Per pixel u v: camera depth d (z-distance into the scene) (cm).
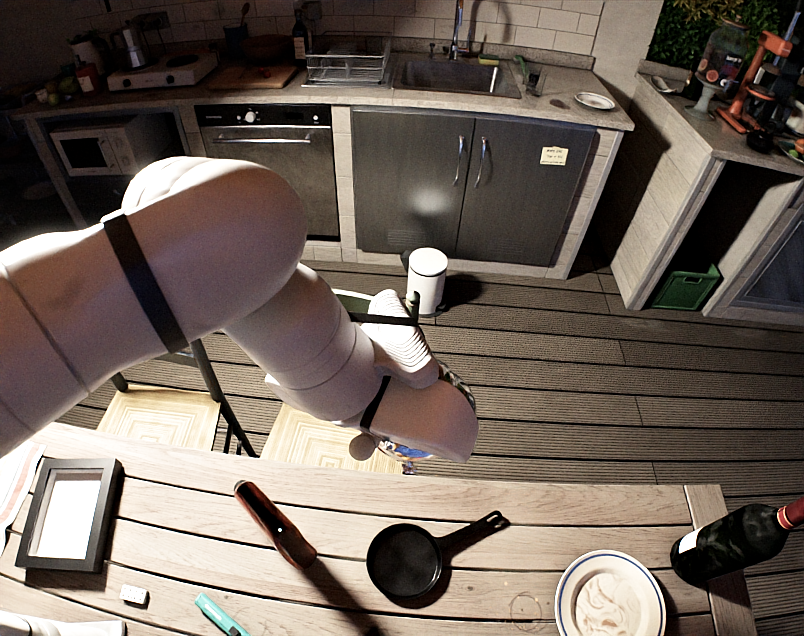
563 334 196.9
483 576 65.9
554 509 73.2
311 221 207.6
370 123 165.6
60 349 13.8
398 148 172.9
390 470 109.0
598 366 184.9
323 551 68.6
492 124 160.6
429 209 194.6
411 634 60.1
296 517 72.4
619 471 152.1
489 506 73.9
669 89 172.0
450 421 31.7
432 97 157.7
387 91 161.2
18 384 12.8
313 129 170.8
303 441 113.8
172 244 15.8
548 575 65.6
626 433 162.7
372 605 63.0
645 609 59.9
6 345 12.4
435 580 64.6
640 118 195.3
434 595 64.1
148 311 15.8
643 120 192.3
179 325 17.4
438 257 188.6
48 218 259.2
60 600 59.4
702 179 148.3
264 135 174.2
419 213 196.8
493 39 191.3
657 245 180.2
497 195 185.0
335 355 27.3
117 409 118.1
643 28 176.0
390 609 62.6
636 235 200.3
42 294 13.4
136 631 57.9
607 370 183.2
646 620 58.6
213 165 17.8
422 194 188.8
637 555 66.9
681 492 74.0
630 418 167.3
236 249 17.4
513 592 64.1
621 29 178.5
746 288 186.5
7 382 12.4
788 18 152.0
